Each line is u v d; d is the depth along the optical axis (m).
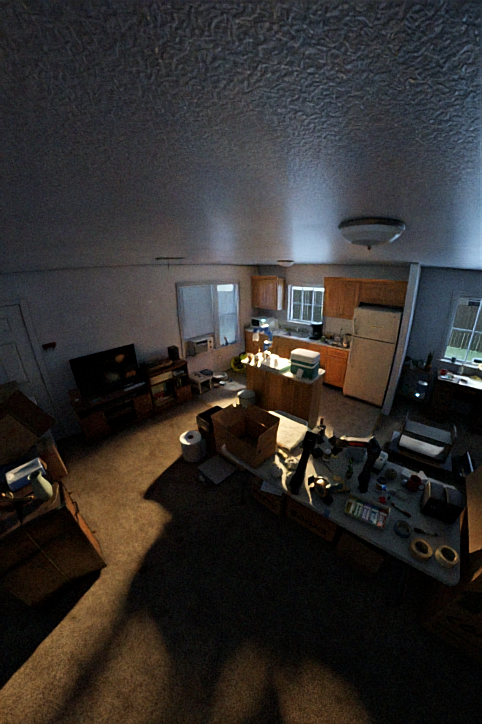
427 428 2.512
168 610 1.287
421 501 1.297
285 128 0.345
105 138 0.337
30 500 1.212
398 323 3.177
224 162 0.472
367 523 1.232
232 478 2.493
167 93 0.254
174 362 3.828
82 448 2.850
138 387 3.361
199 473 2.505
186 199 0.713
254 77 0.235
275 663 1.028
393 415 3.530
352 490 1.478
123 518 1.950
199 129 0.343
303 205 0.800
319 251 2.298
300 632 1.173
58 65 0.186
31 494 1.255
